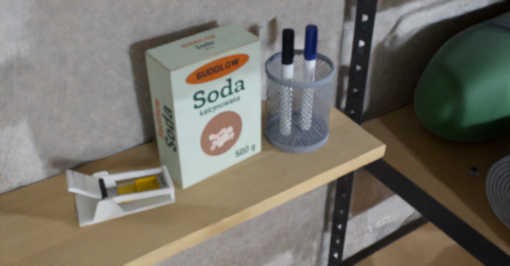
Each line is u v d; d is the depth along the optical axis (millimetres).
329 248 992
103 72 582
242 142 619
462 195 716
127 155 639
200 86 537
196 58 523
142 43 592
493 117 739
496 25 780
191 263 831
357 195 1011
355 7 755
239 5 640
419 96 765
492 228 668
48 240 530
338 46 775
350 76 774
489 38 757
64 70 556
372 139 669
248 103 594
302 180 605
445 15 885
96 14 545
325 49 763
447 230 708
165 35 603
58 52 543
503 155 786
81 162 624
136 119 638
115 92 603
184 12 602
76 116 590
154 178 590
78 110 588
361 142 663
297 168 622
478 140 779
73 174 543
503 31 766
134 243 528
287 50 597
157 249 522
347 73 817
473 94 721
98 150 629
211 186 596
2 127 549
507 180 640
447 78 734
